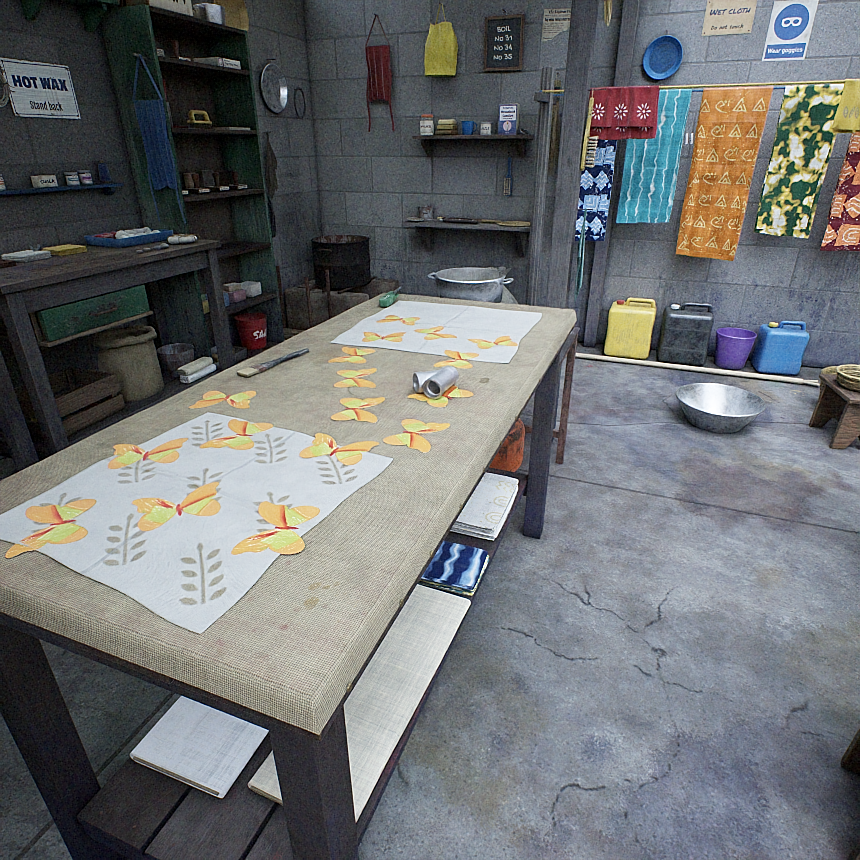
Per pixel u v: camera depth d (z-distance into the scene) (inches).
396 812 47.17
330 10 147.60
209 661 21.90
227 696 21.82
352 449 36.81
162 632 23.09
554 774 49.98
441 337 58.21
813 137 116.28
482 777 49.76
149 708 55.95
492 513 67.17
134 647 23.17
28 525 29.55
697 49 123.76
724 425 106.59
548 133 128.19
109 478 33.72
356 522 29.81
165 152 104.26
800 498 88.78
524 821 46.52
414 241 164.87
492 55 138.06
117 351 99.38
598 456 100.89
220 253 123.09
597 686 58.09
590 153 83.86
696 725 54.17
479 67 140.49
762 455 101.07
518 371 49.65
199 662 22.03
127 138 107.58
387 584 25.64
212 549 27.77
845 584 71.46
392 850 44.63
